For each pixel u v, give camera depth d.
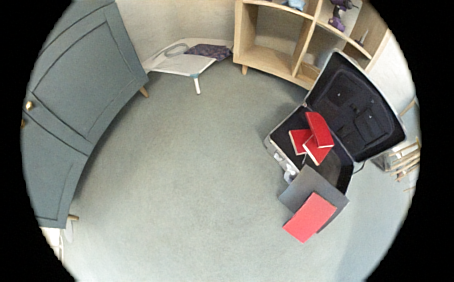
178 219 0.355
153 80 0.749
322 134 0.395
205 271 0.255
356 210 0.281
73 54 0.120
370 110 0.186
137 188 0.402
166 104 0.613
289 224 0.305
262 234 0.323
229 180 0.424
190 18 0.732
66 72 0.126
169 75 0.760
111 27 0.198
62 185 0.179
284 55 0.666
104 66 0.280
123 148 0.490
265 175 0.427
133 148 0.490
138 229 0.319
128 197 0.380
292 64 0.581
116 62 0.325
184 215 0.364
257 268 0.254
